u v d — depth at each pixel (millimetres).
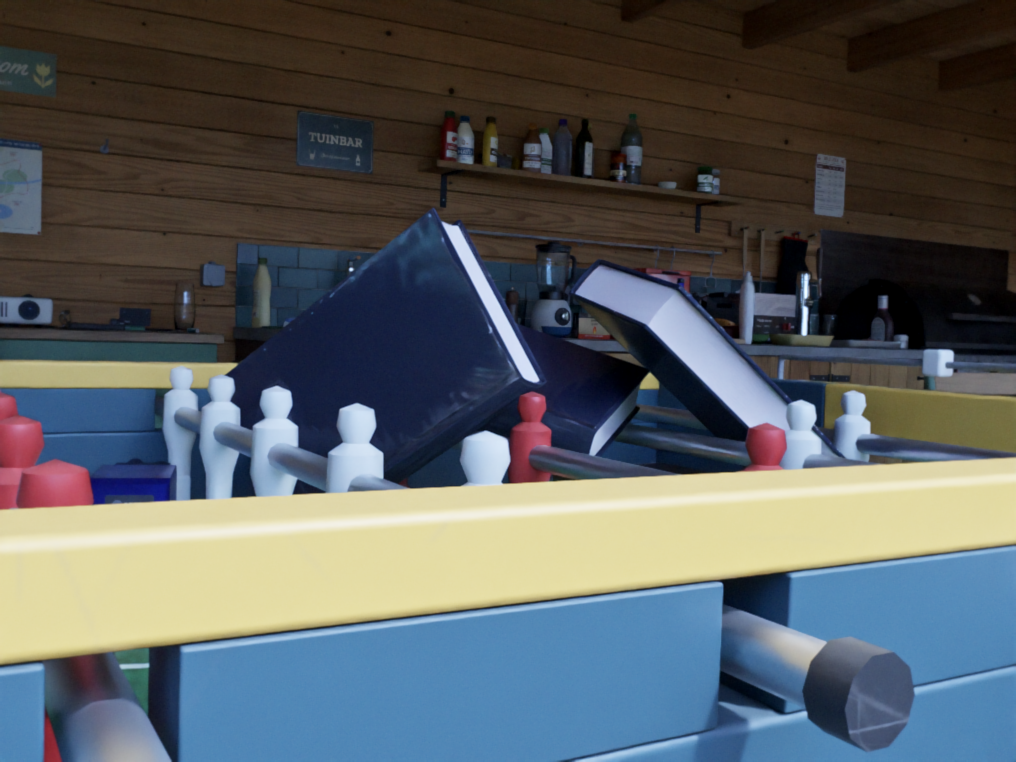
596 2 4330
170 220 3514
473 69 4058
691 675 241
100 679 194
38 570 169
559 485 245
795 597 257
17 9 3246
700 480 262
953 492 285
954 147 5516
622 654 231
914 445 736
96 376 837
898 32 4810
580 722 226
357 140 3830
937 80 5424
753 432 453
